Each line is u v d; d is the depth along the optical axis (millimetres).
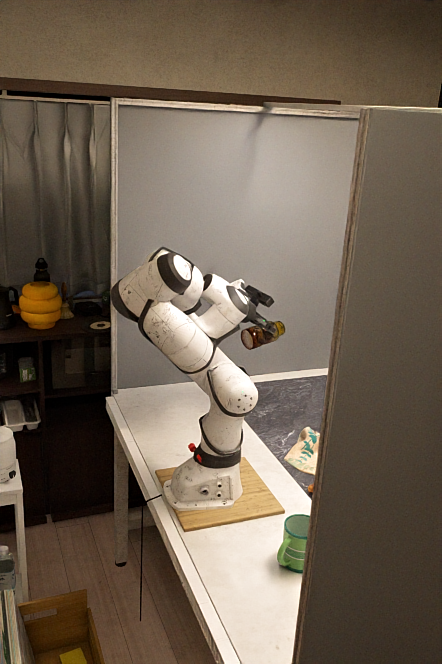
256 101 3095
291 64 3109
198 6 2857
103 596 2453
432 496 974
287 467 1940
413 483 949
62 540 2750
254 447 2045
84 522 2875
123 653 2206
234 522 1664
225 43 2956
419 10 3265
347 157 2413
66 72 2746
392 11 3212
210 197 2272
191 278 1546
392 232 783
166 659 2192
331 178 2419
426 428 920
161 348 1538
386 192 760
